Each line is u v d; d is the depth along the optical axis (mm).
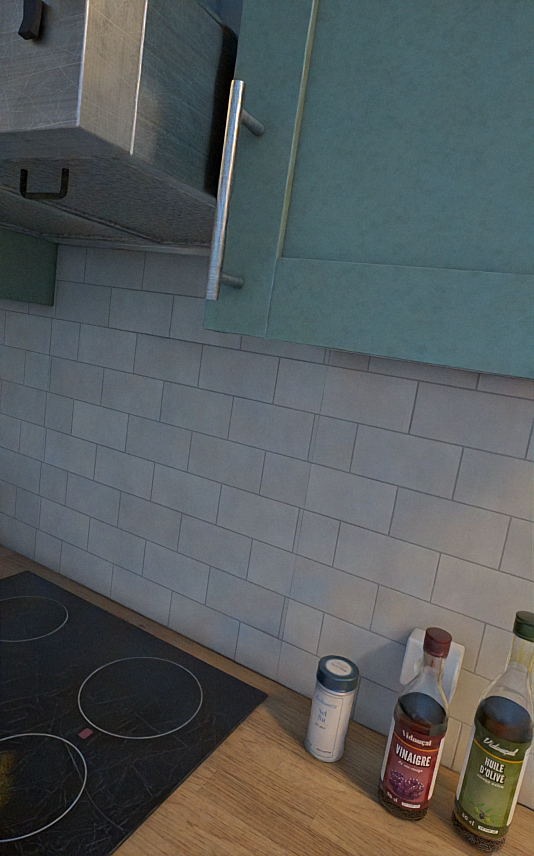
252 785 669
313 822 630
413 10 397
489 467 690
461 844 631
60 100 362
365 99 419
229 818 619
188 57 429
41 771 636
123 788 630
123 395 995
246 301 477
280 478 844
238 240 476
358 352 430
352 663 744
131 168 458
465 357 390
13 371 1147
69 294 1044
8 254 972
